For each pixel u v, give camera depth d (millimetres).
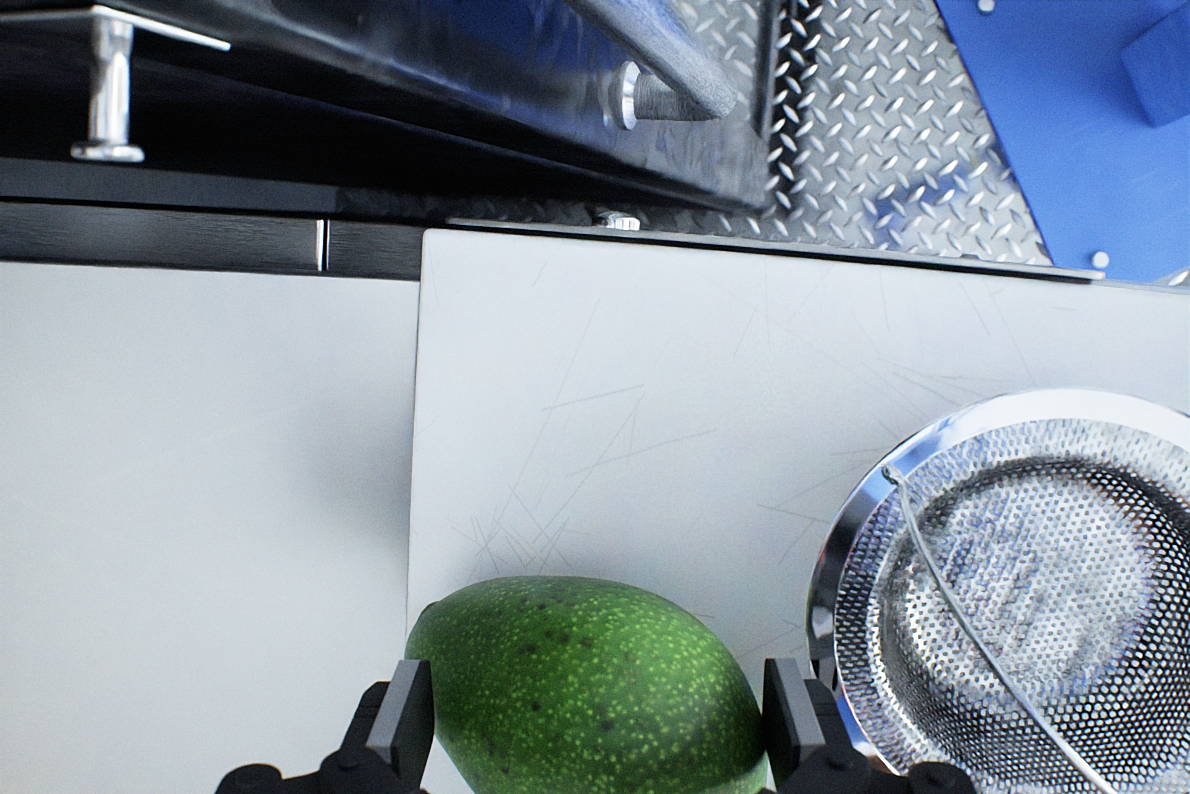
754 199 879
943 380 238
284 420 274
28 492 260
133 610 273
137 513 269
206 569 276
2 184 816
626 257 255
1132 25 1065
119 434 264
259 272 266
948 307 236
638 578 266
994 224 1149
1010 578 239
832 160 1191
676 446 259
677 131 502
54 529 264
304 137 382
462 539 279
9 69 203
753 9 877
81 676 272
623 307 257
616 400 261
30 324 253
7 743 270
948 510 242
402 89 215
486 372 270
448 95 232
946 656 246
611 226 272
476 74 244
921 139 1159
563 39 307
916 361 239
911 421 242
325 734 293
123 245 313
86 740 276
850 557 219
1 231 327
